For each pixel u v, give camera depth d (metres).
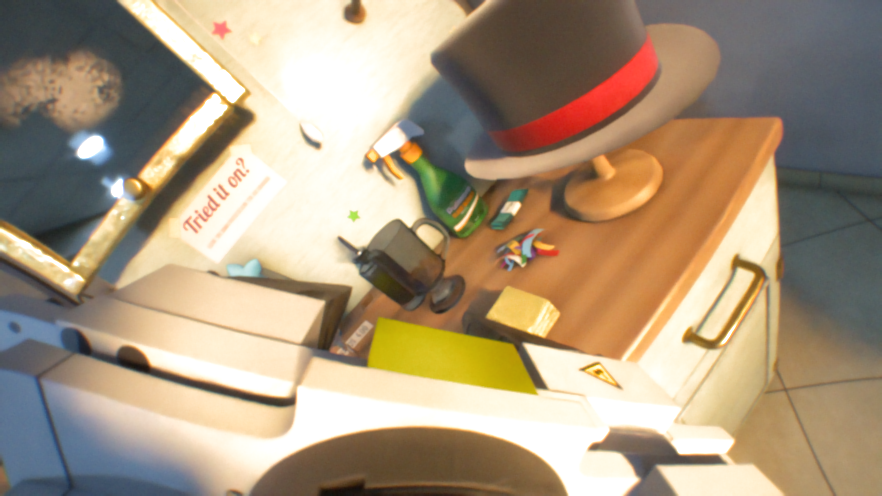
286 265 0.488
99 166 0.285
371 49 0.451
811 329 0.682
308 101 0.437
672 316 0.280
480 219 0.536
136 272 0.396
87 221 0.292
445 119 0.531
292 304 0.071
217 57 0.372
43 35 0.230
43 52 0.234
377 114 0.483
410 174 0.533
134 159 0.300
